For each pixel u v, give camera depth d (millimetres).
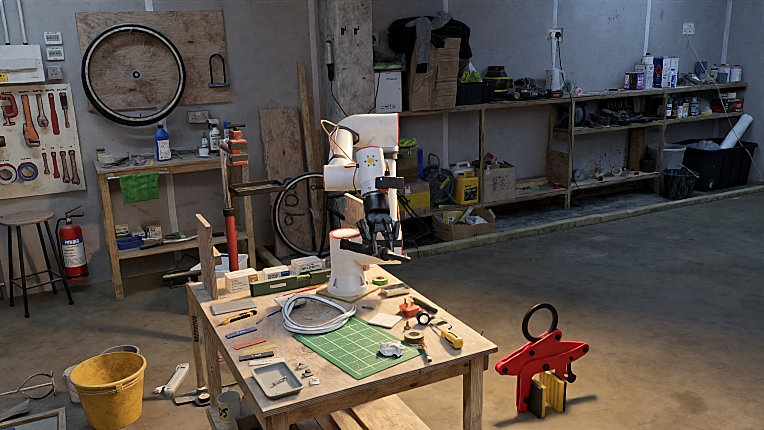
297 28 5040
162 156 4476
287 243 5109
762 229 5610
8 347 3812
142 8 4527
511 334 3802
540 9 6002
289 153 5141
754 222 5813
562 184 6262
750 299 4194
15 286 4564
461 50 5365
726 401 3068
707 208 6296
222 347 2090
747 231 5567
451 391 3217
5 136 4316
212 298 2355
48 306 4389
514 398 3141
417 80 5186
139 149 4726
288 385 1755
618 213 5993
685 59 6973
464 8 5649
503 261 5006
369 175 1867
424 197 5415
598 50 6415
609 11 6367
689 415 2966
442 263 4999
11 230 4475
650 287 4431
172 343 3806
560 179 6278
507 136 6159
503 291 4431
